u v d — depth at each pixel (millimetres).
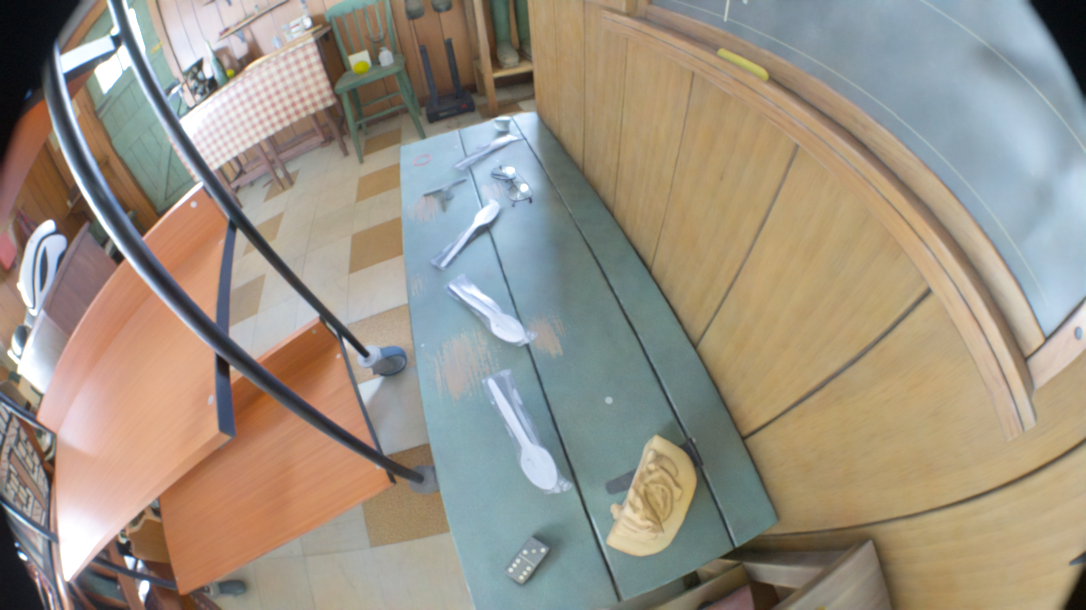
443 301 501
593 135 542
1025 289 56
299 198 1469
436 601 639
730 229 308
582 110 541
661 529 297
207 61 909
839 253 193
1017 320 61
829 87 134
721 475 361
